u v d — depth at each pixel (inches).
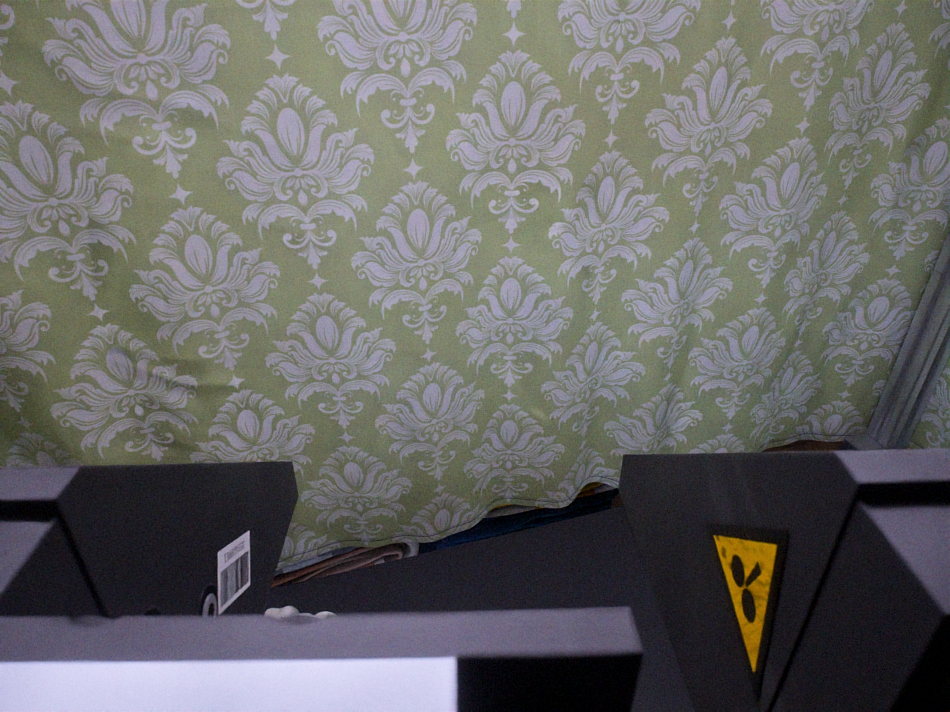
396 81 15.70
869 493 2.53
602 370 23.71
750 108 18.83
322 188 16.76
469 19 15.78
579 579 23.32
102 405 18.53
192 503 3.79
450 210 18.24
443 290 19.43
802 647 2.96
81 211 15.72
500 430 24.11
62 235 15.98
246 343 18.99
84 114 14.41
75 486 2.62
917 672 2.22
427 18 15.28
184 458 20.42
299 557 24.37
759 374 24.64
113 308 17.33
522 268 20.16
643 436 24.97
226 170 16.12
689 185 19.35
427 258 18.53
